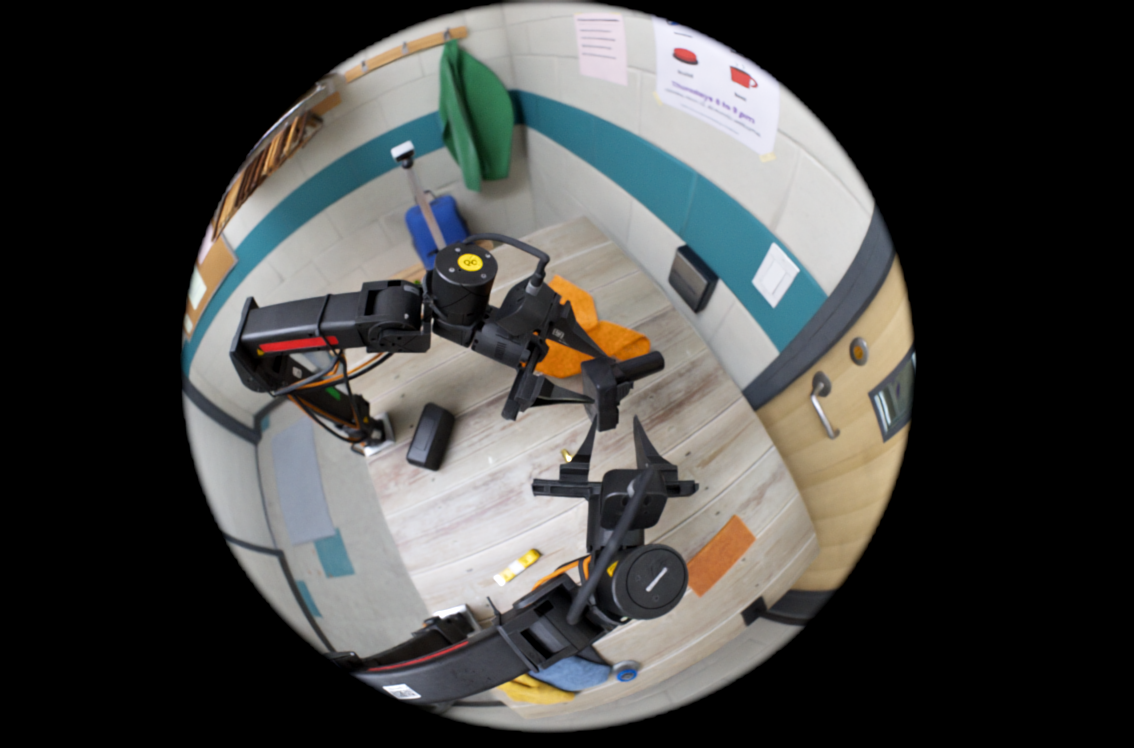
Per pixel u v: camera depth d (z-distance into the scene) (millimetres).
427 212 619
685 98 380
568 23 391
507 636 171
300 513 1363
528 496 567
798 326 446
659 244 776
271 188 697
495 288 798
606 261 811
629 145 641
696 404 617
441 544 530
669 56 306
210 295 738
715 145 410
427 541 533
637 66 403
